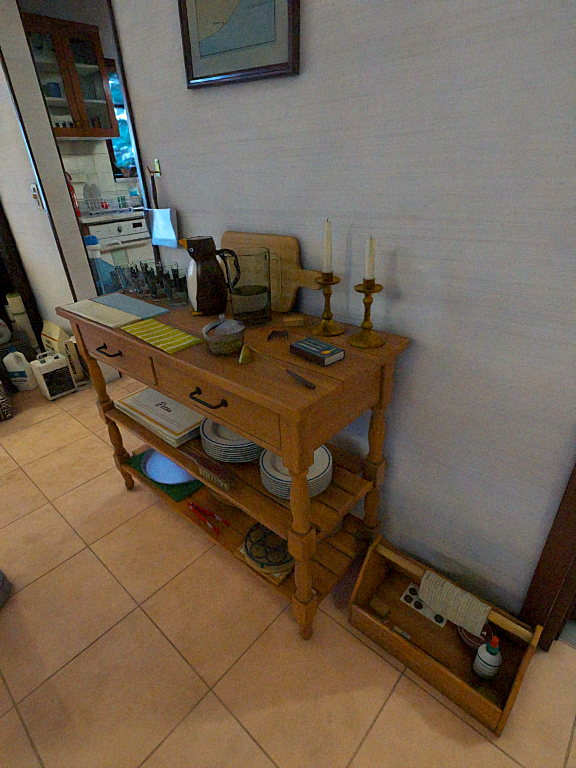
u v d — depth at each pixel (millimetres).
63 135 3079
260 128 1061
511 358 863
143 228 3485
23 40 1860
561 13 618
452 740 940
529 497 959
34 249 2513
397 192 888
